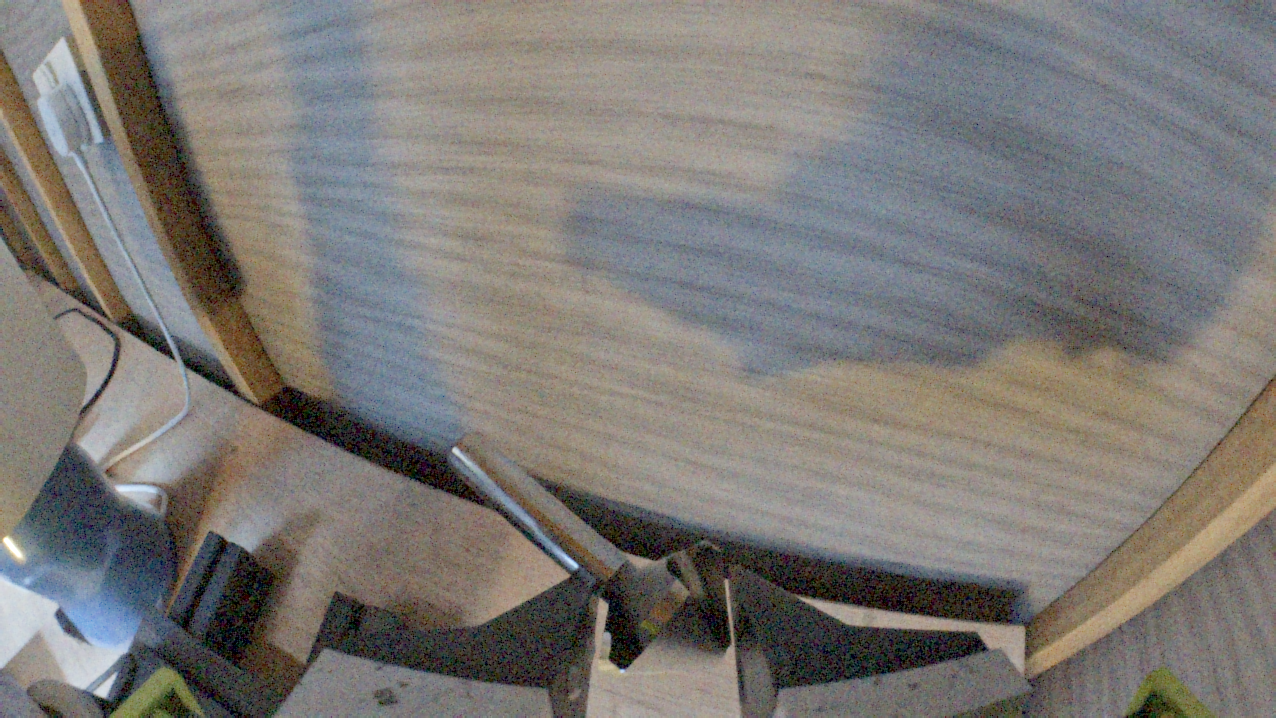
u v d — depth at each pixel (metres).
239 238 0.281
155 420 0.358
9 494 0.115
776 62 0.135
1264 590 0.109
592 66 0.152
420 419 0.344
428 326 0.271
